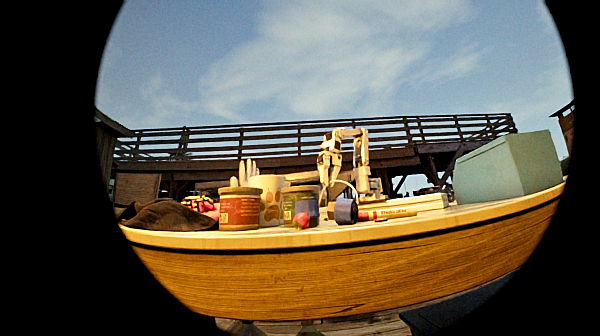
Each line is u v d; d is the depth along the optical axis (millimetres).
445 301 680
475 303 580
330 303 234
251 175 825
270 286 238
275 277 243
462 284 247
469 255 265
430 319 563
